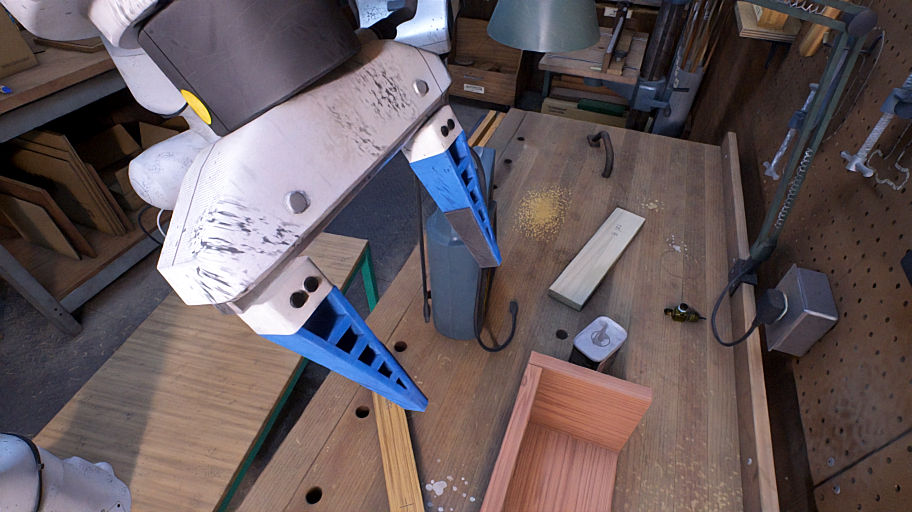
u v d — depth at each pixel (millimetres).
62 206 1900
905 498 372
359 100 137
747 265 768
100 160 2088
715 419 636
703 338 737
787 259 704
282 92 115
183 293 115
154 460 753
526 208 975
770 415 671
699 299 798
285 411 1556
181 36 106
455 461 586
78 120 2145
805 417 541
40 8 94
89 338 1754
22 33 1727
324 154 125
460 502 551
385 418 606
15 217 1760
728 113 1463
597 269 818
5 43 1418
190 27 105
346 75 134
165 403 826
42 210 1638
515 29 512
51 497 576
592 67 1425
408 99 155
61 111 1517
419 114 159
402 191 2495
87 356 1696
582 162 1114
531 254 872
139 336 930
